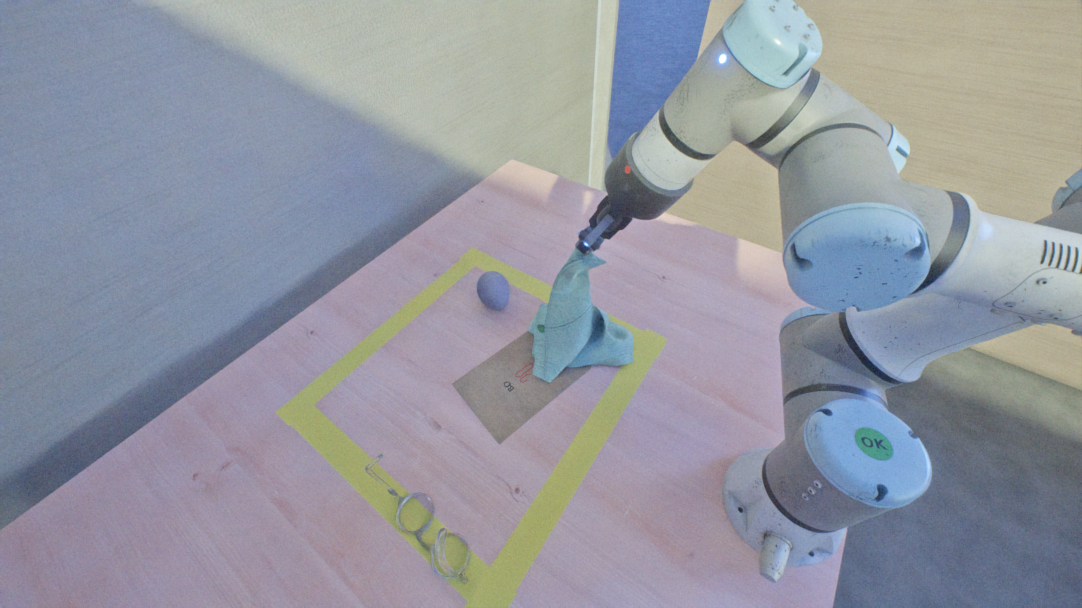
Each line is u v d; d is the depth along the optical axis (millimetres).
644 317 695
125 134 565
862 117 263
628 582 448
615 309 709
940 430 1364
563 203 924
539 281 761
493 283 684
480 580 454
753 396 590
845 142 243
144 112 572
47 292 569
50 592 462
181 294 705
